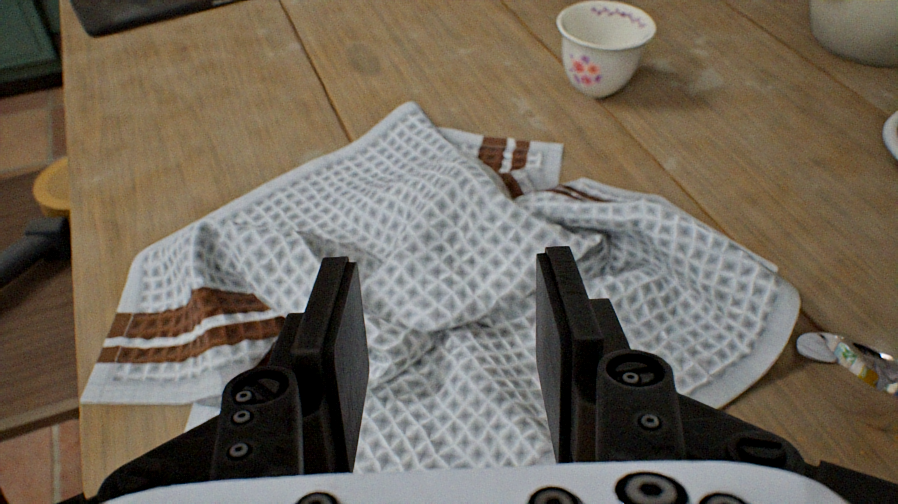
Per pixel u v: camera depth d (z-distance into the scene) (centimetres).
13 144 171.7
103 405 33.5
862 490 10.1
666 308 36.9
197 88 52.2
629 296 36.4
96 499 10.8
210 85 52.5
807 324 36.9
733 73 53.7
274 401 11.3
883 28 51.0
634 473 8.5
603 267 38.7
